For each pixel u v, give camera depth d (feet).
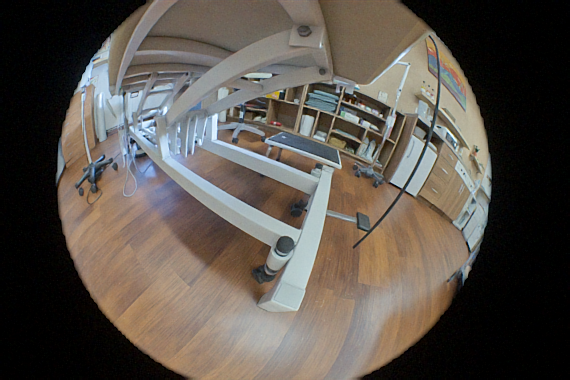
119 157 1.960
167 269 0.825
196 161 2.543
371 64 0.510
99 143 2.223
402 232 1.760
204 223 1.432
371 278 1.056
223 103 1.268
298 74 0.854
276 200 2.054
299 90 5.012
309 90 4.342
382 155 4.300
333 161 1.902
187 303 0.637
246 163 1.594
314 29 0.267
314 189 1.334
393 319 0.432
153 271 0.728
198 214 1.514
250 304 0.808
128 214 1.067
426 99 2.083
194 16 0.213
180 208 1.501
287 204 2.023
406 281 0.861
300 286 0.480
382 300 0.749
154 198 1.474
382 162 4.159
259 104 6.095
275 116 5.819
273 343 0.491
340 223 1.847
